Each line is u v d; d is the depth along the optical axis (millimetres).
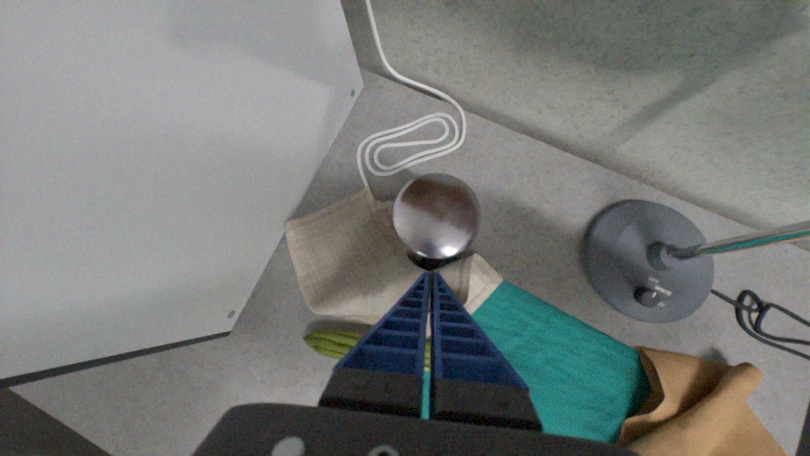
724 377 335
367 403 77
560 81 351
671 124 336
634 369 366
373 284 274
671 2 237
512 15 304
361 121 445
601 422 355
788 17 214
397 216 217
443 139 436
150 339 270
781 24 219
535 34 312
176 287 273
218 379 378
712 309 378
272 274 403
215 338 363
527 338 377
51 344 195
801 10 208
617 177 416
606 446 64
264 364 380
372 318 380
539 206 411
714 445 333
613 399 360
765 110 278
